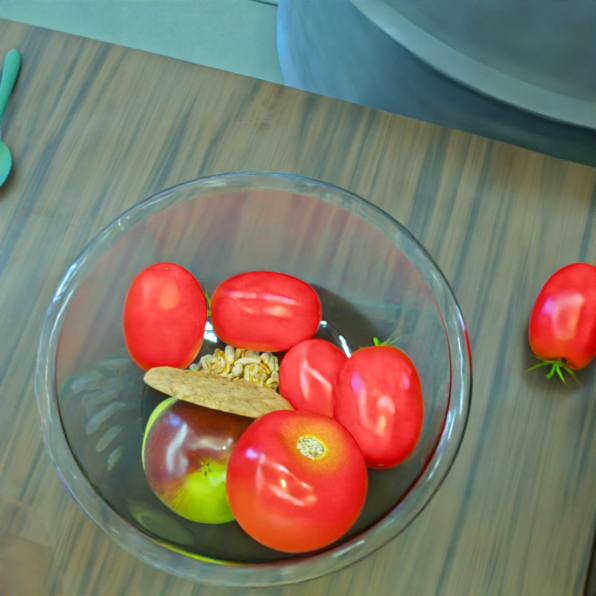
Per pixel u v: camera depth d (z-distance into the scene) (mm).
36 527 614
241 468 505
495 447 636
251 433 521
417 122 743
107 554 607
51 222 708
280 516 493
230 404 538
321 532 500
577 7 649
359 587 599
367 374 556
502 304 680
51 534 613
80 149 734
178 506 563
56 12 1484
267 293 620
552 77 723
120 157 731
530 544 609
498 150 733
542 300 638
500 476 628
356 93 922
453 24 732
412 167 726
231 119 745
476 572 602
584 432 640
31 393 653
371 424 542
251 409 540
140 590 598
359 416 546
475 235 702
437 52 758
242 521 509
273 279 629
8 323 674
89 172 725
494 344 667
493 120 803
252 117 745
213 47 1452
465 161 729
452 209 711
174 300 587
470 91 785
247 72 1432
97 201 715
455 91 798
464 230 704
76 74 764
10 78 752
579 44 681
